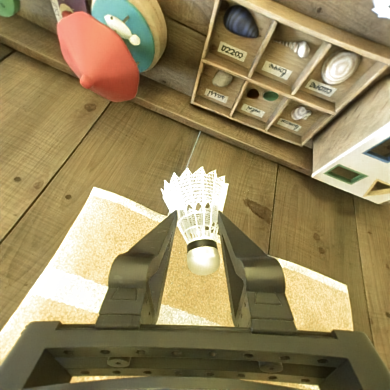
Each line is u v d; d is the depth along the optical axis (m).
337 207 0.479
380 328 0.381
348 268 0.417
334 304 0.271
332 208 0.474
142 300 0.102
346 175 0.446
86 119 0.408
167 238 0.145
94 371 0.105
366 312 0.387
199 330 0.095
